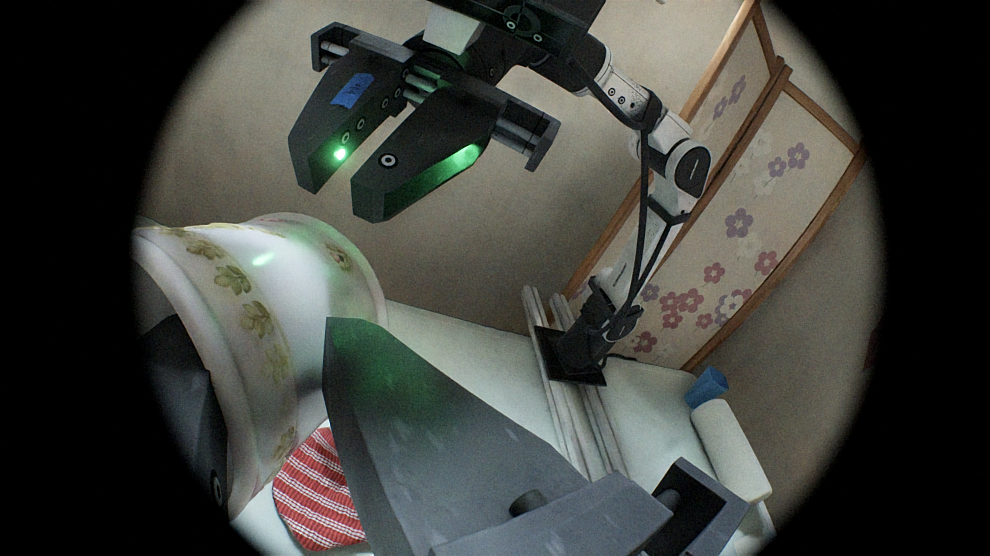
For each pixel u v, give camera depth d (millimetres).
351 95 132
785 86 718
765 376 1208
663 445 577
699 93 581
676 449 584
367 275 139
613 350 1270
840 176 738
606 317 526
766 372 1210
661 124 317
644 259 463
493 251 1089
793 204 839
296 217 133
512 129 166
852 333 888
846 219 1004
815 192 794
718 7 666
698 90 582
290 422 70
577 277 841
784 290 1242
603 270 552
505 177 943
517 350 629
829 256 1061
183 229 63
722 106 674
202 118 696
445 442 55
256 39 612
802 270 1176
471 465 51
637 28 714
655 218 440
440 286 1152
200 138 728
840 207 1038
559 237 1081
